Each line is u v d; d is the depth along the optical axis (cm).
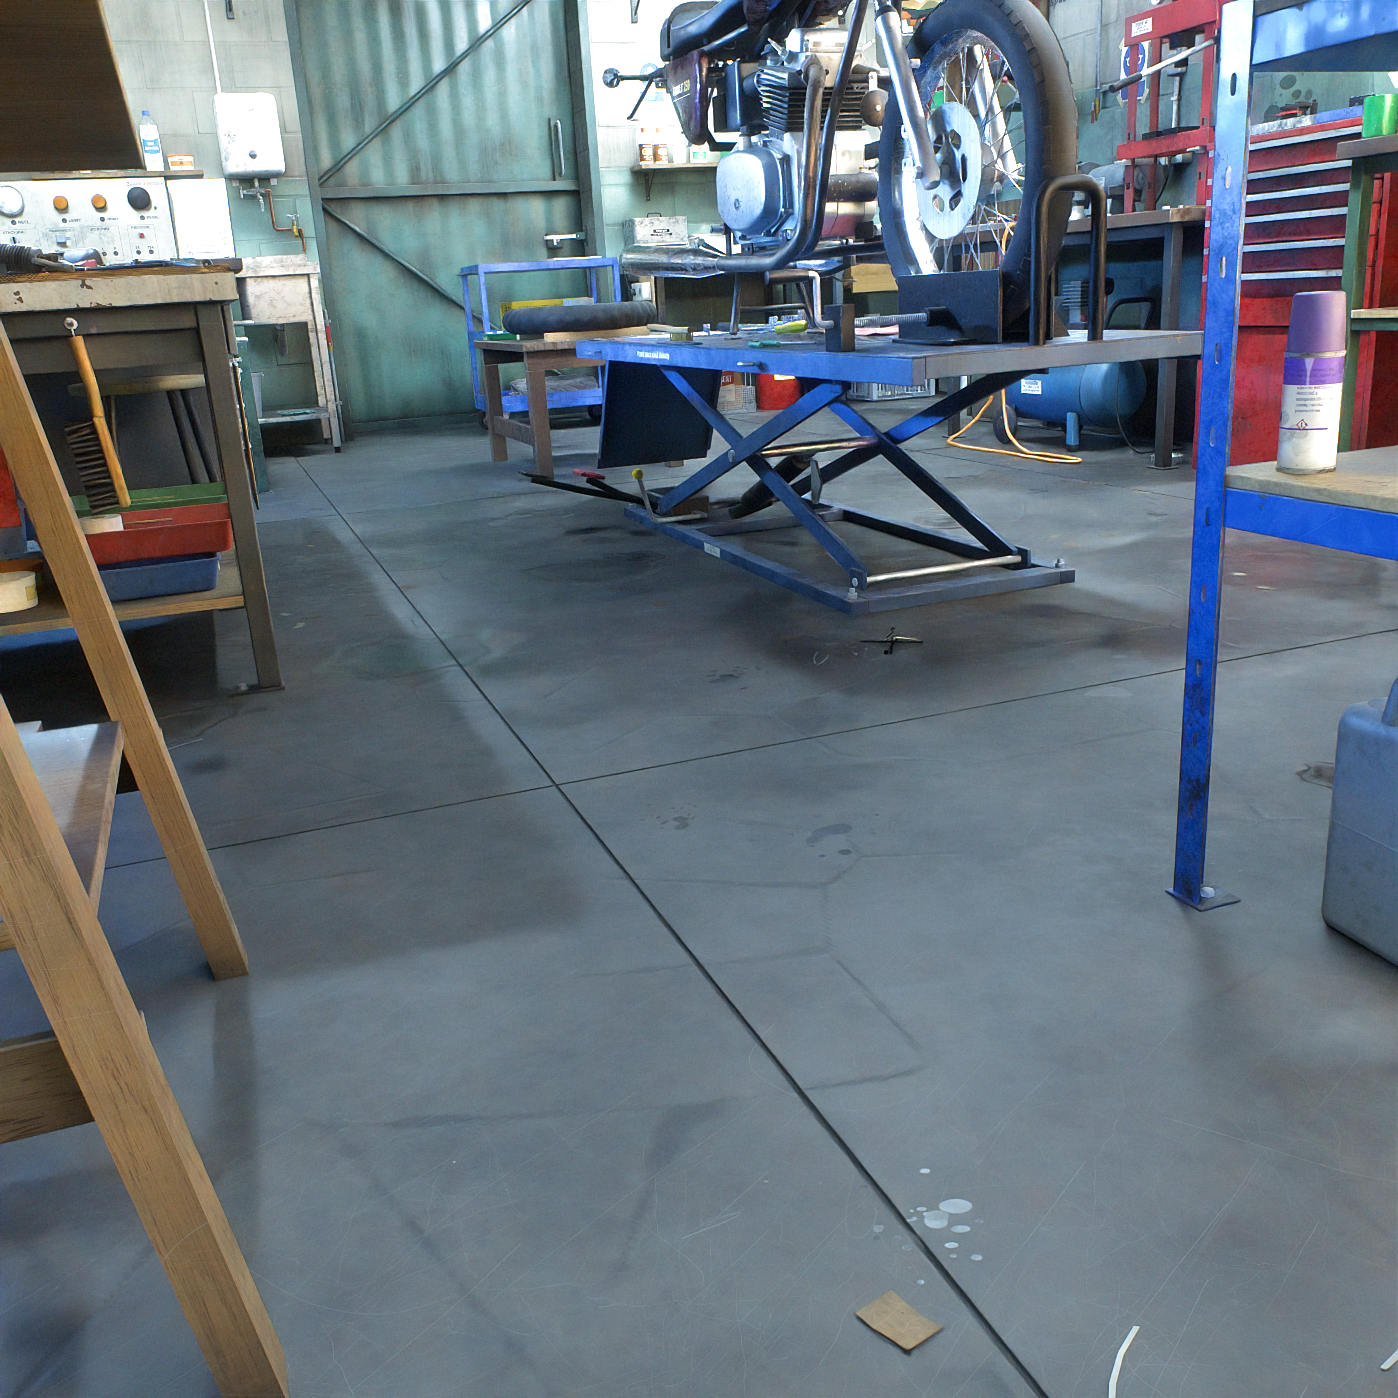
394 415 723.8
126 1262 94.2
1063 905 138.4
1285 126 371.0
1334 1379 78.2
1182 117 463.4
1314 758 174.5
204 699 233.7
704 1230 93.8
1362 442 358.6
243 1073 116.9
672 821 166.8
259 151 621.2
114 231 489.6
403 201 696.1
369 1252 93.7
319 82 668.0
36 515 116.5
